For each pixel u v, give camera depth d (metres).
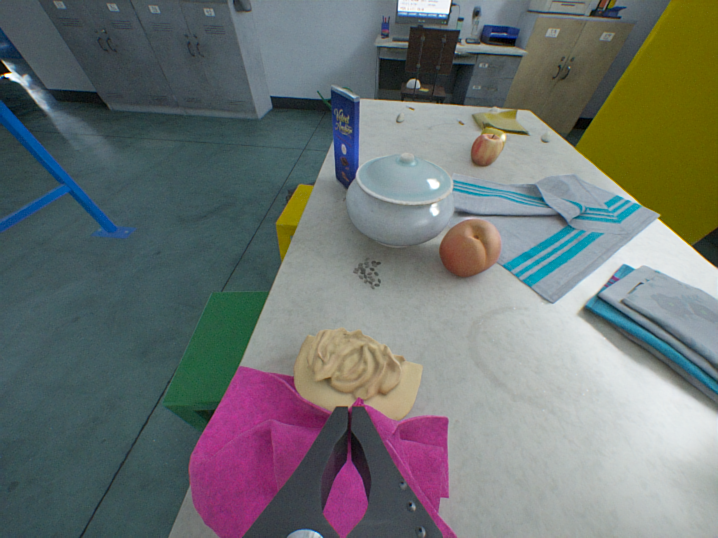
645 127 1.278
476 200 0.494
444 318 0.311
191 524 0.183
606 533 0.188
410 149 0.651
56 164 1.174
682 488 0.208
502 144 0.568
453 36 1.806
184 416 0.556
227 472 0.187
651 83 1.191
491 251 0.307
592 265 0.384
